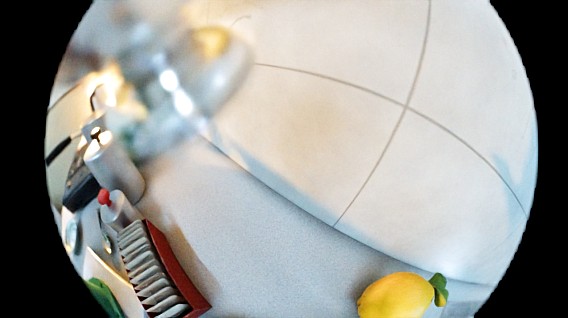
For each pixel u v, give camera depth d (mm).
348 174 152
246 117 211
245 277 137
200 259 141
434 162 90
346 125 130
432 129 83
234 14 134
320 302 118
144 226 114
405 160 108
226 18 144
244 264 152
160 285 65
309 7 92
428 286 61
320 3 85
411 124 93
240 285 127
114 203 95
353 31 86
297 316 101
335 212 191
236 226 195
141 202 174
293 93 147
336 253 177
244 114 211
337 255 174
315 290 132
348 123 128
